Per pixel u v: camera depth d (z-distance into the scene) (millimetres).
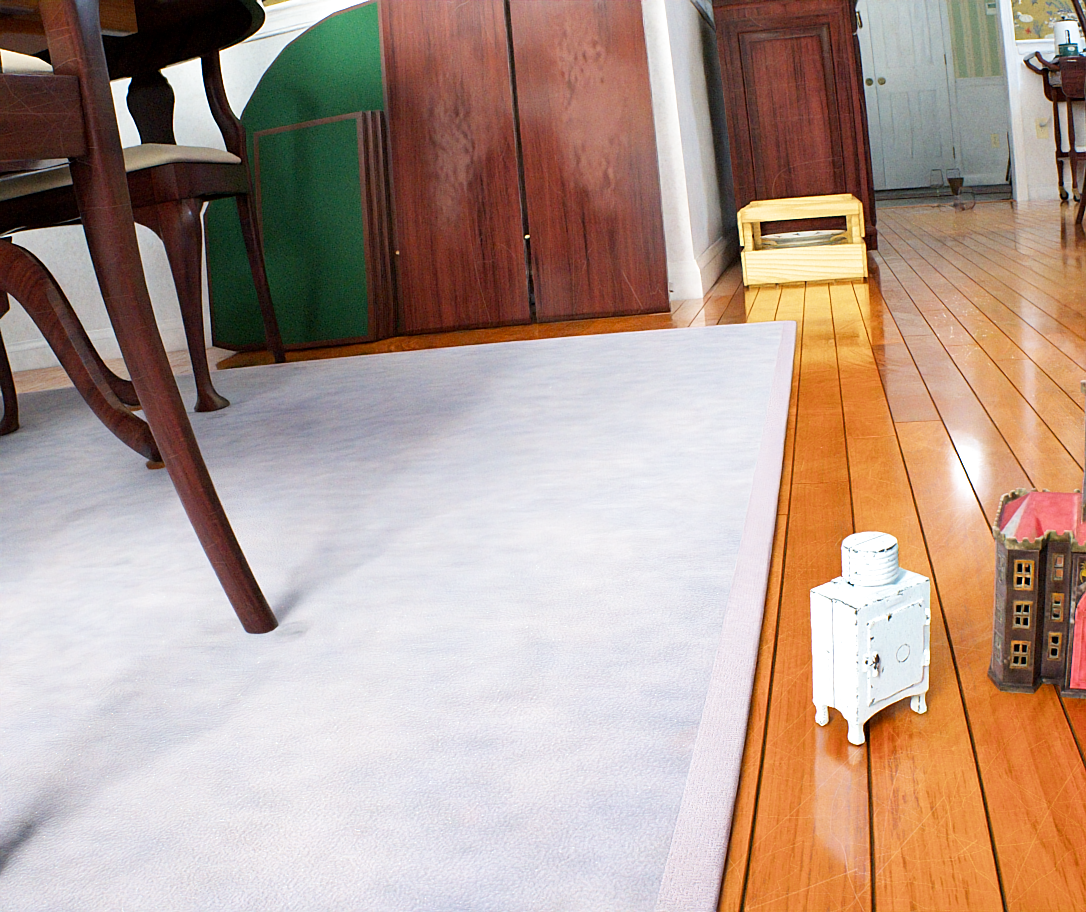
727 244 3238
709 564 801
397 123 2374
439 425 1411
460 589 818
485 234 2352
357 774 562
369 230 2393
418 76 2345
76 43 683
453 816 512
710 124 3127
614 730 577
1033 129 5172
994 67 7624
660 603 742
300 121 2498
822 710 559
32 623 849
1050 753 494
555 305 2330
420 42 2332
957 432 1091
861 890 423
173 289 2858
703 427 1219
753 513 903
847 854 449
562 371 1691
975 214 4484
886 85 7907
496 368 1799
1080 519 538
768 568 783
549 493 1040
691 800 499
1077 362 1349
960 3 7545
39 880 479
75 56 685
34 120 646
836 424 1188
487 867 467
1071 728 519
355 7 2424
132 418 1397
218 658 739
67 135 680
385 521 1017
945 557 767
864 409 1240
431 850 485
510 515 986
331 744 598
